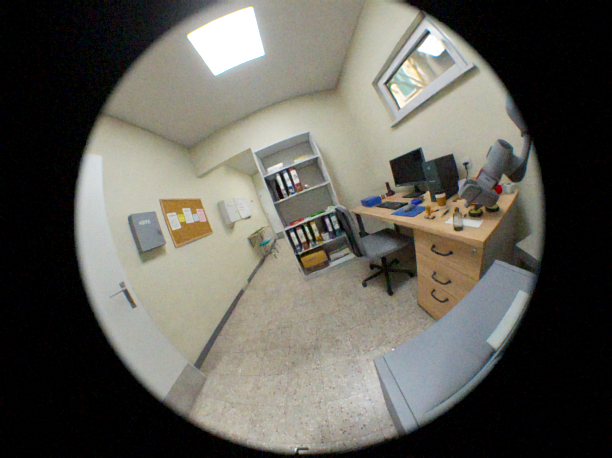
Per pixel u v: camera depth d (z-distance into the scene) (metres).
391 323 0.782
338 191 2.053
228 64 0.809
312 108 1.860
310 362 0.707
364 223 2.139
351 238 1.116
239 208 3.228
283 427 0.256
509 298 0.093
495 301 0.120
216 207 2.280
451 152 0.716
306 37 0.772
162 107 0.800
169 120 1.032
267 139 1.893
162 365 0.344
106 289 0.256
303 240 1.781
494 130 0.312
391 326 0.758
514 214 0.283
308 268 1.864
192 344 0.788
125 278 0.427
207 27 0.319
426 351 0.149
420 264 0.693
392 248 1.008
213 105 1.273
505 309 0.086
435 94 0.568
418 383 0.101
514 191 0.271
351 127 1.932
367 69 1.010
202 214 1.812
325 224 1.869
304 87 1.637
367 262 1.723
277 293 1.786
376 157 1.804
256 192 5.153
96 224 0.286
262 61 0.955
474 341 0.097
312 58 1.100
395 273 1.281
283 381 0.585
